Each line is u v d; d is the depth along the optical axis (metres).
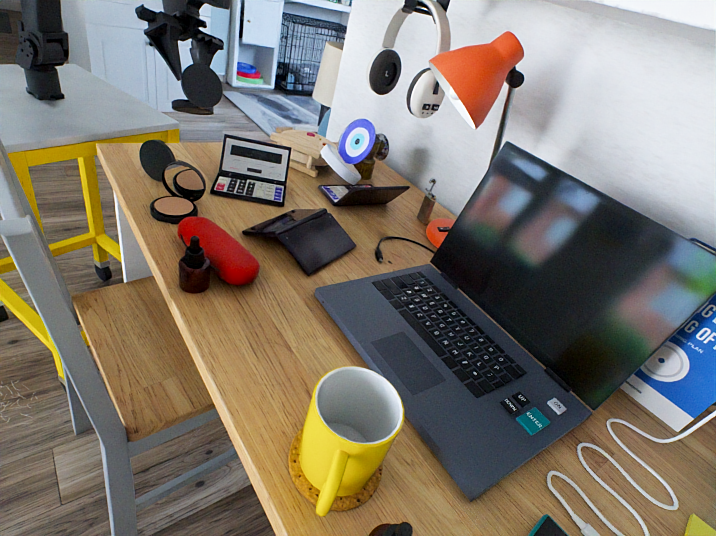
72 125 0.848
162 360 0.805
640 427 0.555
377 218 0.851
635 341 0.499
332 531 0.365
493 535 0.395
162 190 0.741
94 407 0.587
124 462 0.704
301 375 0.491
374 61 0.804
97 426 0.613
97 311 0.861
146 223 0.653
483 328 0.618
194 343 0.491
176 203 0.693
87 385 0.555
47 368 1.222
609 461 0.498
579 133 0.728
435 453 0.445
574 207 0.554
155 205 0.674
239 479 1.103
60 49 0.874
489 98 0.626
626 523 0.438
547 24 0.735
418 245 0.803
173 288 0.554
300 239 0.664
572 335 0.551
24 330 1.305
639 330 0.496
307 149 0.906
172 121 0.986
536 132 0.788
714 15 0.369
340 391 0.406
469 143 0.911
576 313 0.548
